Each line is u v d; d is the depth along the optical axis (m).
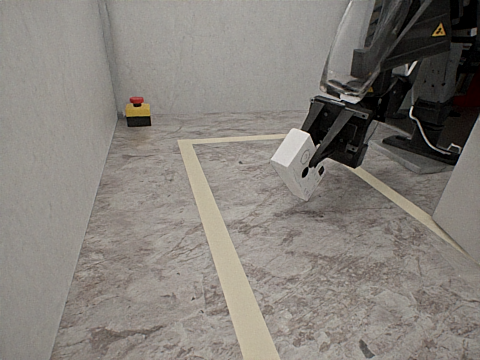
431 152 0.729
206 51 0.938
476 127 0.412
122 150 0.700
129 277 0.357
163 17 0.856
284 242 0.431
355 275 0.380
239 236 0.438
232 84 1.016
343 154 0.563
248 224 0.466
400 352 0.291
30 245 0.255
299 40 1.012
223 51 0.954
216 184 0.576
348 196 0.563
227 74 0.994
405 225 0.487
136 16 0.835
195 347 0.284
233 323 0.309
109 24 0.820
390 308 0.337
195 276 0.364
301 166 0.411
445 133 4.033
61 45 0.411
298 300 0.340
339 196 0.561
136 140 0.762
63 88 0.398
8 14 0.262
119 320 0.305
